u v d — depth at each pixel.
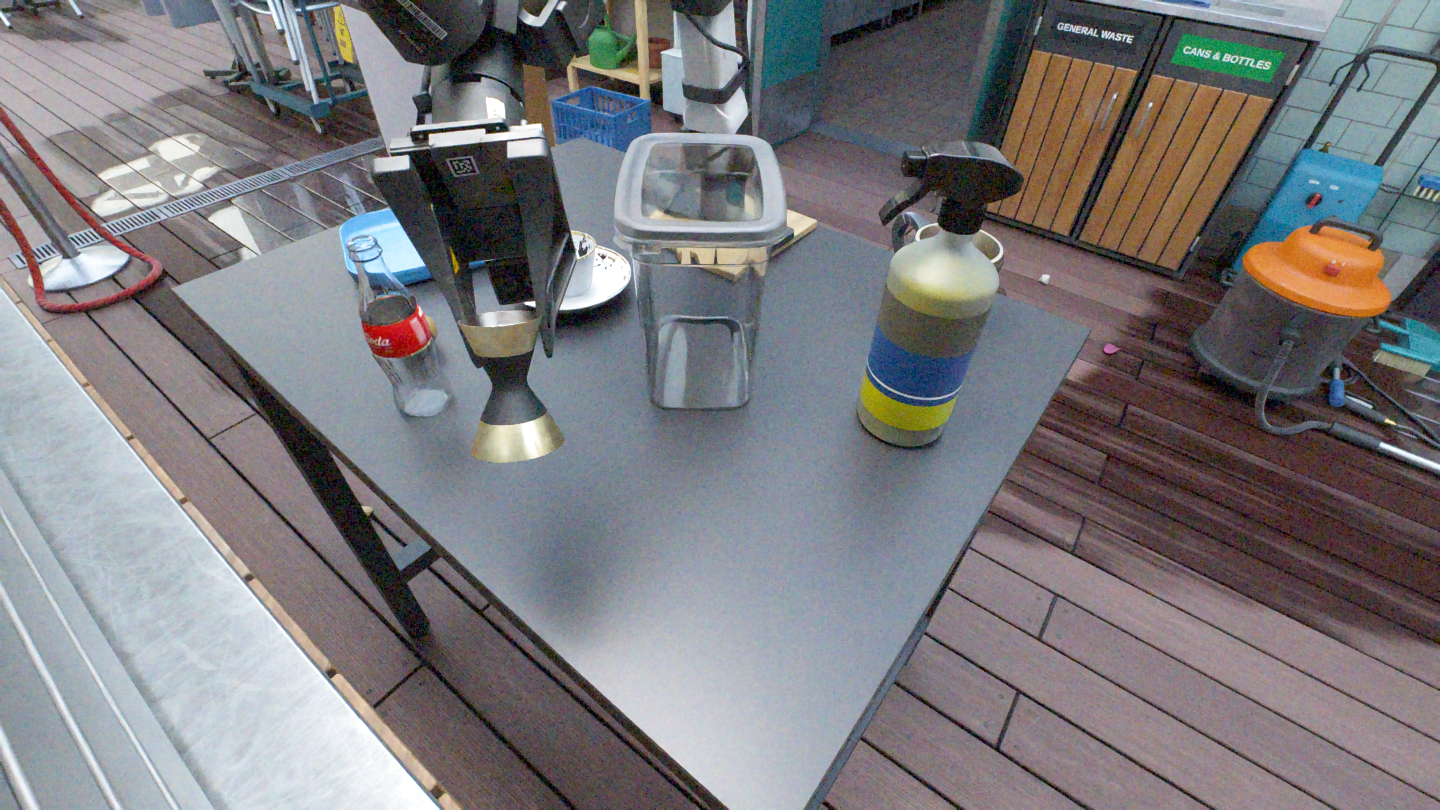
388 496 0.521
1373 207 2.296
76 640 0.271
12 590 0.245
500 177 0.350
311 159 3.035
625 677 0.418
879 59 4.724
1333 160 2.131
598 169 1.016
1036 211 2.627
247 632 0.327
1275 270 1.739
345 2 1.949
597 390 0.626
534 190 0.341
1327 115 2.168
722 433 0.588
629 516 0.515
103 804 0.178
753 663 0.428
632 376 0.643
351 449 0.557
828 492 0.541
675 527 0.508
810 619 0.454
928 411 0.546
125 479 0.397
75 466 0.403
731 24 0.658
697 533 0.505
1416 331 2.261
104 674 0.267
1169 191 2.303
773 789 0.372
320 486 0.953
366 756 0.286
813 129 3.561
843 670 0.427
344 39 4.081
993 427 0.607
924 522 0.521
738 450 0.573
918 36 5.324
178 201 2.674
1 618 0.215
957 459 0.574
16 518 0.330
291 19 2.987
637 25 3.334
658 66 3.711
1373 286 1.680
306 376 0.626
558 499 0.525
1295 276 1.707
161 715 0.294
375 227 0.841
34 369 0.471
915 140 3.496
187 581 0.346
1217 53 2.015
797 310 0.741
